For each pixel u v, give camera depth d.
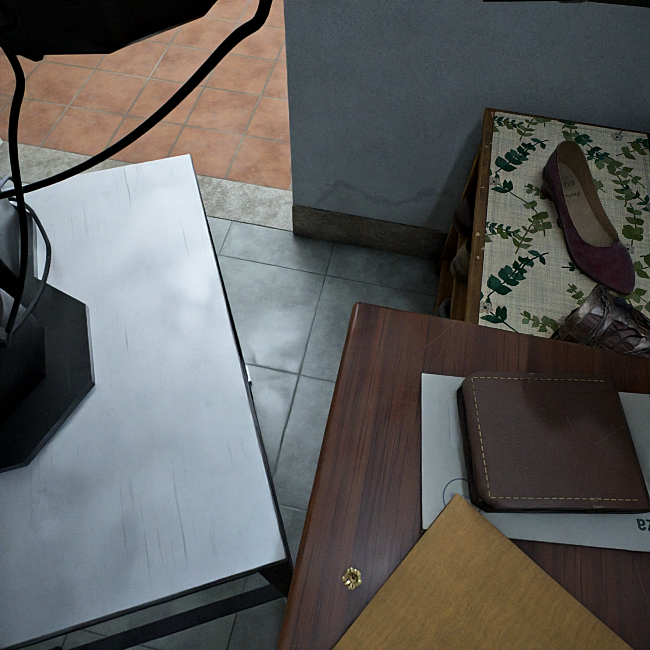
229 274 1.387
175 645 0.966
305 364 1.260
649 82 0.905
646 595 0.306
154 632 0.802
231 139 1.647
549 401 0.342
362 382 0.370
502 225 0.836
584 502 0.310
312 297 1.356
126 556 0.402
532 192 0.874
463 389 0.346
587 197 0.826
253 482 0.432
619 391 0.371
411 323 0.395
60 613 0.382
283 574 0.498
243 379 0.479
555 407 0.339
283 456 1.147
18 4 0.156
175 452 0.443
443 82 0.986
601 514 0.326
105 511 0.418
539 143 0.935
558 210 0.822
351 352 0.382
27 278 0.518
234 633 0.978
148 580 0.394
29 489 0.426
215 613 0.817
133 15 0.166
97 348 0.491
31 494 0.424
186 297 0.522
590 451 0.326
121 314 0.510
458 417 0.356
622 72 0.900
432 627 0.290
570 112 0.983
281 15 1.996
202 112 1.708
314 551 0.314
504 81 0.959
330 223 1.386
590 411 0.339
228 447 0.446
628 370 0.379
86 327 0.492
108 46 0.168
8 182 1.536
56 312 0.499
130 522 0.415
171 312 0.513
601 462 0.323
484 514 0.324
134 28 0.169
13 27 0.163
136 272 0.536
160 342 0.496
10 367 0.423
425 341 0.388
